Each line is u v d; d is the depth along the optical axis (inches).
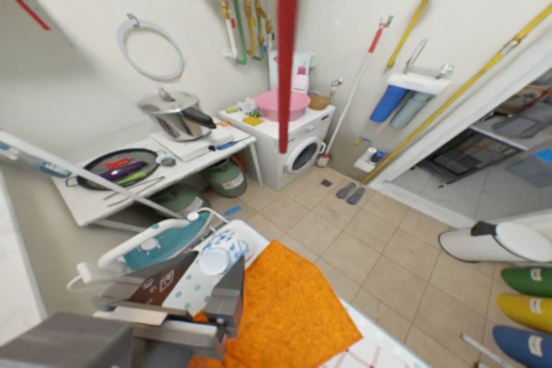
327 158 63.66
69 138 27.78
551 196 63.06
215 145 33.23
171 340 4.31
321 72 42.69
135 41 25.45
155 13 24.91
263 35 38.44
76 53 22.51
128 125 32.28
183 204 40.76
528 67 25.91
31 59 20.55
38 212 20.83
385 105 35.36
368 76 36.96
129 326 3.05
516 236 36.17
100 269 13.97
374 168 56.01
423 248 49.27
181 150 30.38
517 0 20.86
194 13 27.85
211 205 57.94
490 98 30.74
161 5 24.78
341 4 30.92
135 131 33.82
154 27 25.28
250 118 38.66
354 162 59.66
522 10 21.13
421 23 26.86
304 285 15.99
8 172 23.24
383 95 34.82
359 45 33.83
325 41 36.97
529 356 30.92
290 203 59.03
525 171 67.06
